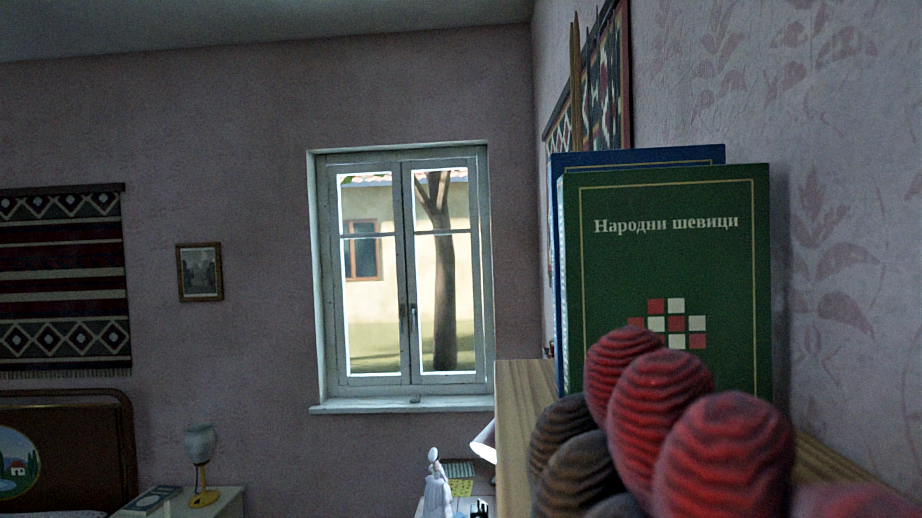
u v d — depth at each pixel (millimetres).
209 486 2033
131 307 2049
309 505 2032
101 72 2011
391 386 2086
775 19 308
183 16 1719
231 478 2052
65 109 2029
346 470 2014
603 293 303
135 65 1999
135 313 2049
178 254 2004
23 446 2041
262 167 1980
